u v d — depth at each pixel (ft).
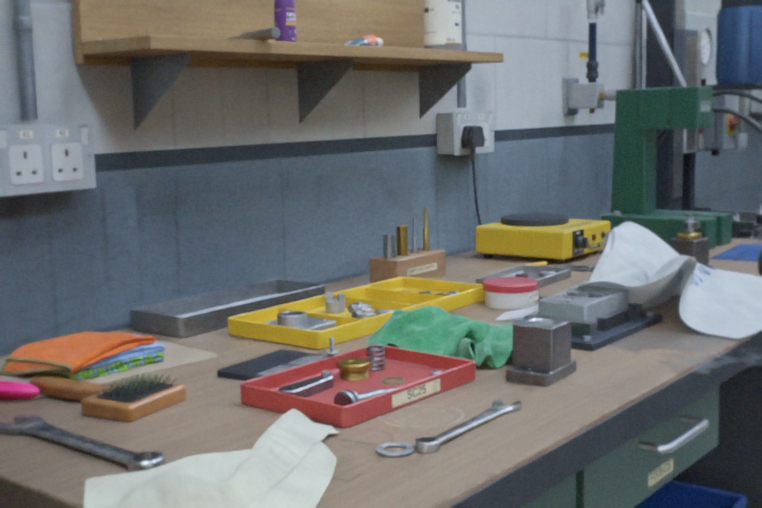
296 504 2.581
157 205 4.960
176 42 4.302
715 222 6.901
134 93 4.692
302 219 5.781
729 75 8.325
